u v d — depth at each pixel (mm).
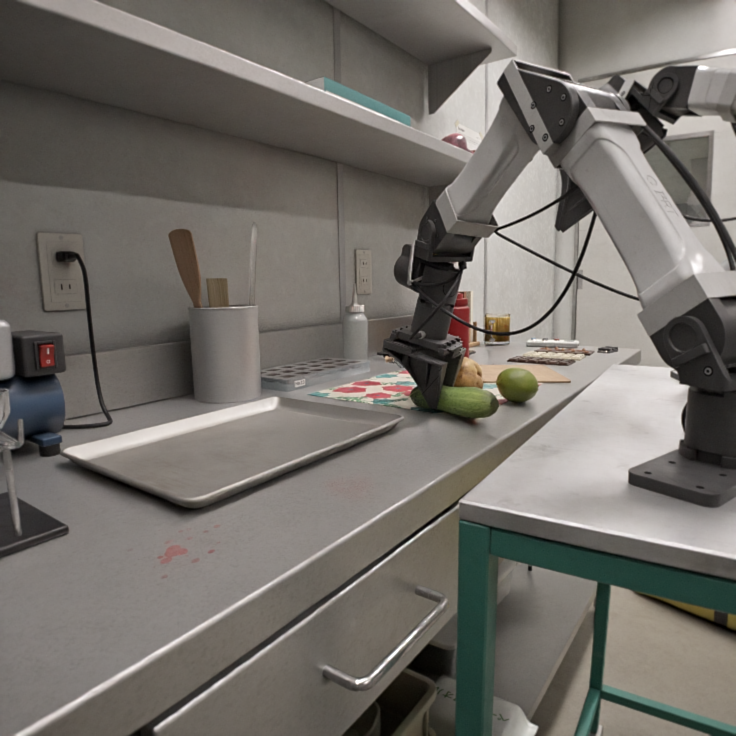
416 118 1634
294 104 887
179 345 985
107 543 425
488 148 648
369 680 402
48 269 810
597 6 2541
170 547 418
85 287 793
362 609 454
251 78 779
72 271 839
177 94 821
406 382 1085
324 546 417
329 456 635
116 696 274
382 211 1526
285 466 555
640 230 480
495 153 638
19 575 376
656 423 599
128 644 302
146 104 861
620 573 346
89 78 741
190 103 865
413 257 816
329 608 416
